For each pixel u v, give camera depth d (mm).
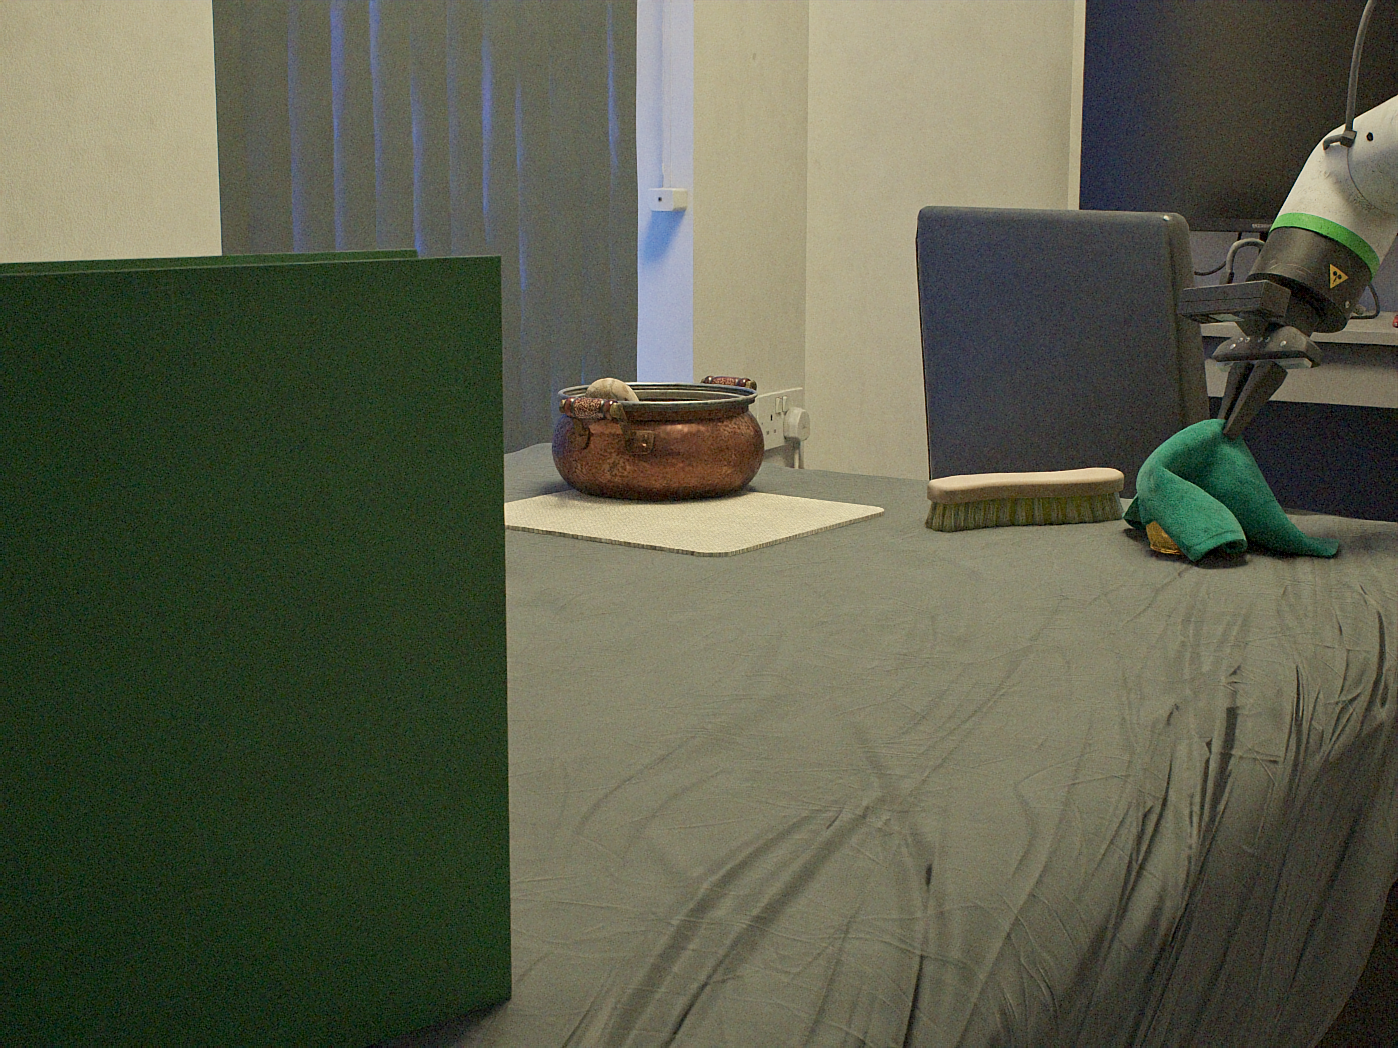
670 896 1024
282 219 2340
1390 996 1841
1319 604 1698
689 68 2951
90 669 752
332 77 2405
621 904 1020
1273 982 1305
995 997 982
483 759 876
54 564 737
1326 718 1481
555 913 1007
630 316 2974
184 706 779
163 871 783
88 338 734
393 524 830
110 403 743
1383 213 1892
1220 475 1897
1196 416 2588
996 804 1176
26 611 733
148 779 773
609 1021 872
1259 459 3353
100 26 2013
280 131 2323
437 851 867
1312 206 1915
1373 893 1493
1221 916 1244
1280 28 3155
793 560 1864
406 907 860
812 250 3291
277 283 781
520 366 2775
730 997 907
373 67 2465
